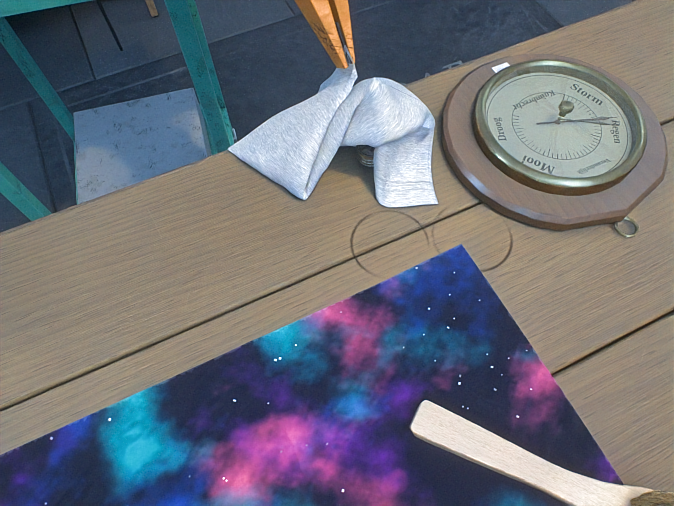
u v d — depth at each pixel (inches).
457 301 15.01
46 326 14.79
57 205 52.47
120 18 66.32
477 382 13.87
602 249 15.85
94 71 61.72
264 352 14.30
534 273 15.48
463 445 12.64
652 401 13.65
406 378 13.92
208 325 14.77
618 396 13.72
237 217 16.52
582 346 14.38
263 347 14.37
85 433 13.34
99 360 14.30
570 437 13.18
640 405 13.60
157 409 13.61
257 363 14.13
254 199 16.85
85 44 64.01
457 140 17.07
